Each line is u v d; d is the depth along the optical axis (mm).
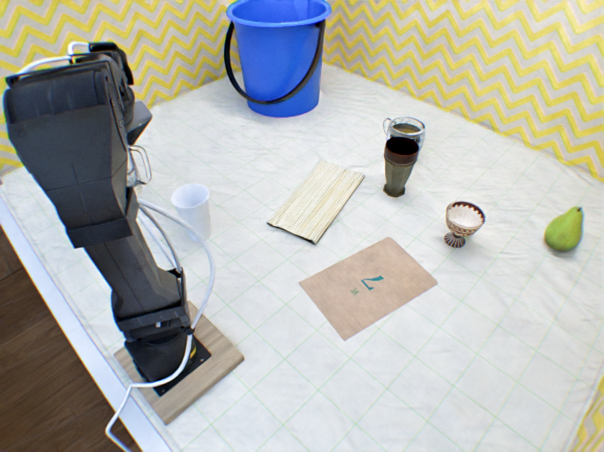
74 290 717
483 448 524
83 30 936
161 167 974
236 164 978
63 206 323
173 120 1129
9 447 1332
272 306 693
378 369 611
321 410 568
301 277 737
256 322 671
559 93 904
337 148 1022
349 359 623
